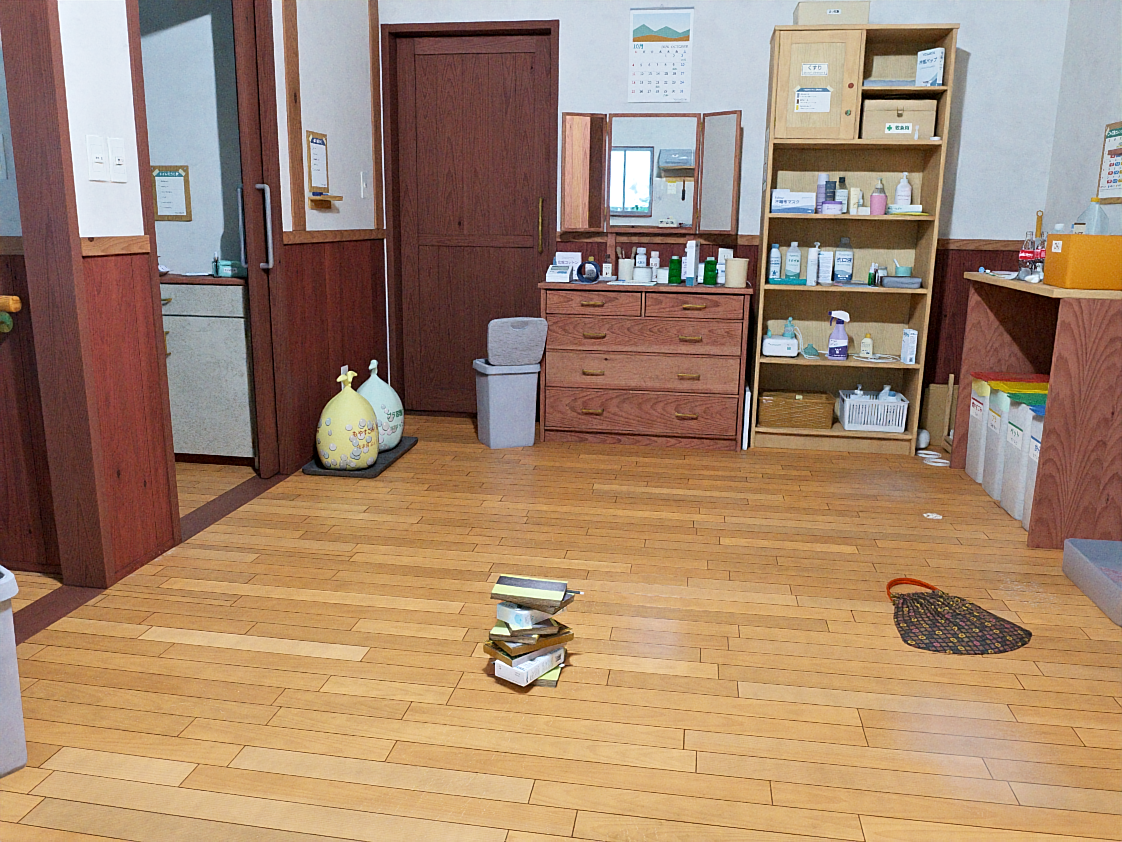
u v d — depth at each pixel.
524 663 2.006
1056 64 3.913
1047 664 2.145
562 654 2.082
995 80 3.968
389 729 1.841
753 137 4.189
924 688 2.030
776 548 2.897
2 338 2.457
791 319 4.171
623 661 2.142
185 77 3.615
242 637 2.233
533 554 2.818
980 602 2.498
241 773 1.685
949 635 2.259
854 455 4.070
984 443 3.606
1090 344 2.759
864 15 3.722
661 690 2.012
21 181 2.271
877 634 2.297
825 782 1.683
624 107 4.254
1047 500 2.885
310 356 3.778
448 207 4.604
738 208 4.271
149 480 2.688
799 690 2.017
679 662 2.140
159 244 3.795
